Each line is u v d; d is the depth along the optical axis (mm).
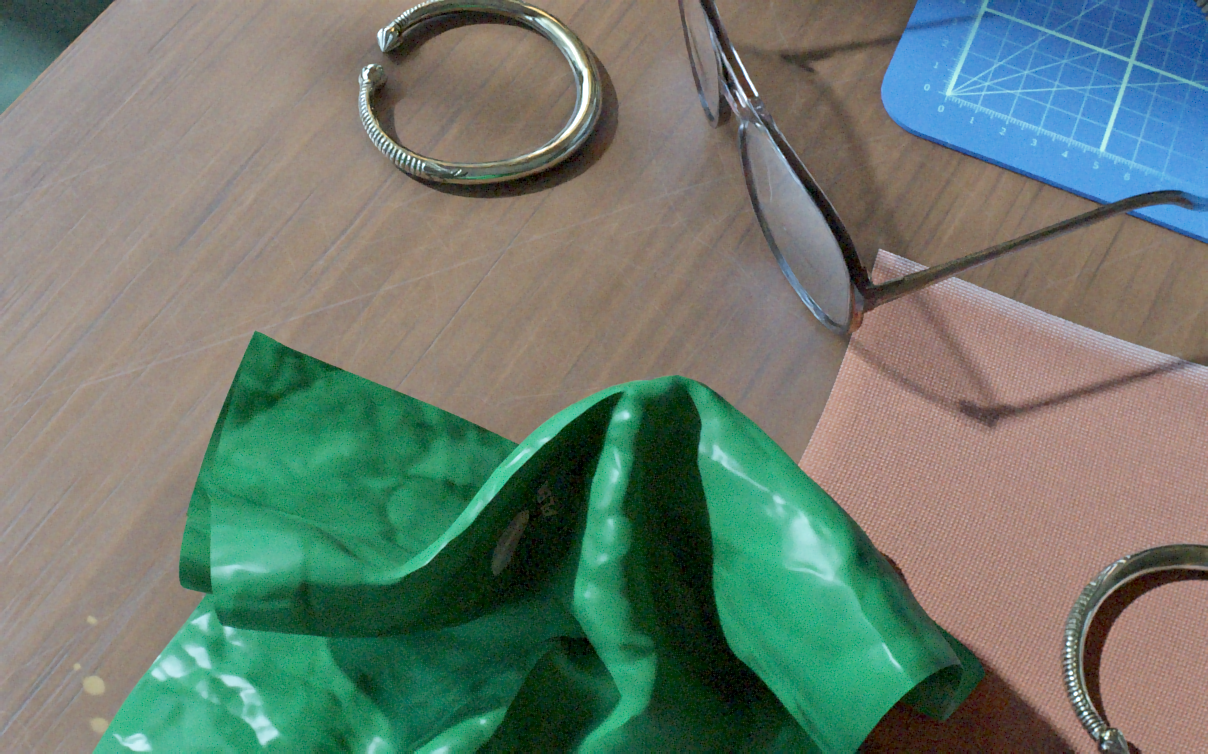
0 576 522
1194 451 538
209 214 590
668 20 632
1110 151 598
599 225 586
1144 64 618
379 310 570
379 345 563
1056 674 501
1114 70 617
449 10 629
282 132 607
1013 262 577
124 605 517
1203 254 578
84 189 596
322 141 605
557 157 594
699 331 565
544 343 563
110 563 524
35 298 573
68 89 618
